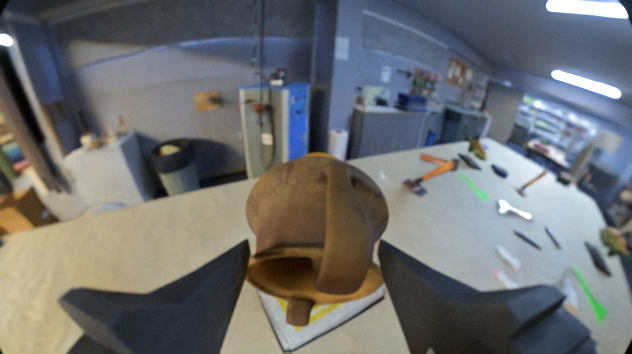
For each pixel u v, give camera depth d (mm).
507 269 360
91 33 749
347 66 1703
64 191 979
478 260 401
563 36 809
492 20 1333
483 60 3062
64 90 843
